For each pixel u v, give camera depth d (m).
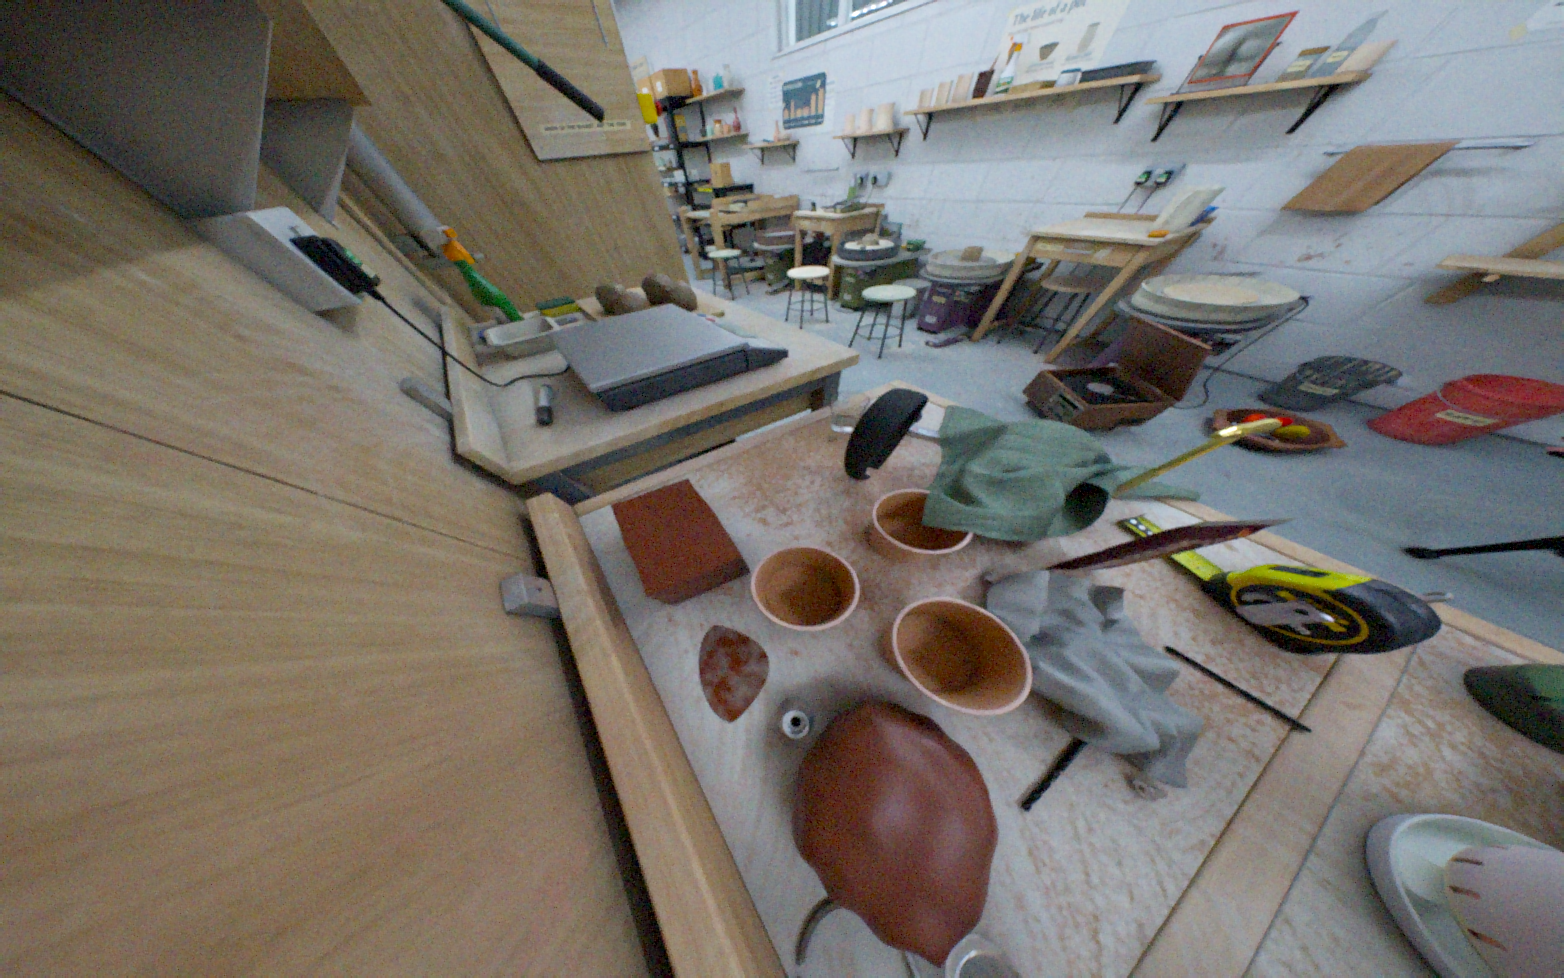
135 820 0.087
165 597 0.117
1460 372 1.315
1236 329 1.310
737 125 3.131
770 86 2.754
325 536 0.182
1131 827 0.213
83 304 0.158
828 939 0.191
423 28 0.723
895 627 0.250
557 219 1.069
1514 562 0.986
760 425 0.656
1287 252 1.442
